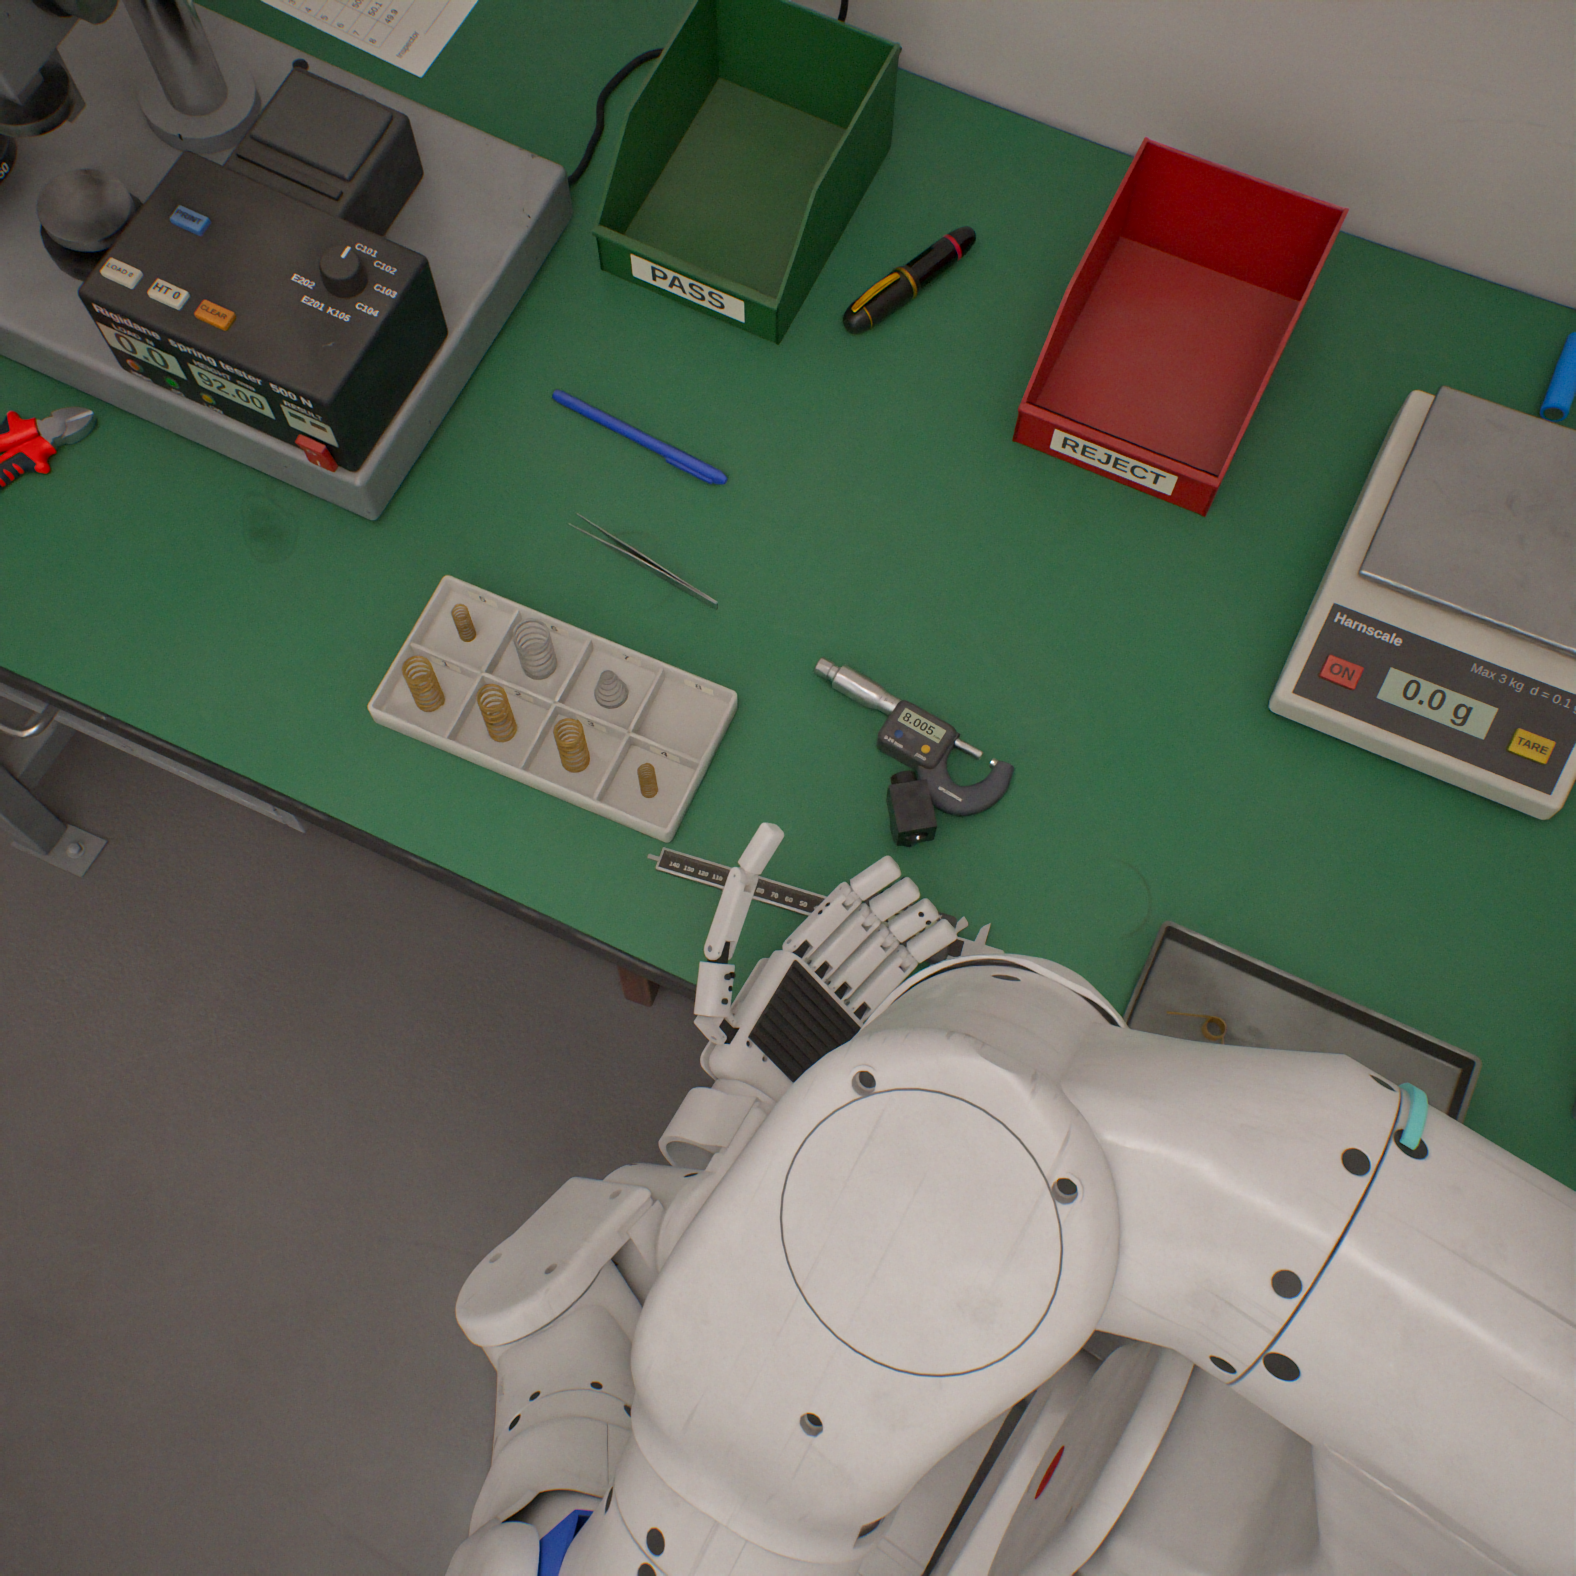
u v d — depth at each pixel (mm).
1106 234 1290
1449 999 1150
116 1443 1794
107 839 2030
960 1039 505
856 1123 505
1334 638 1195
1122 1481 762
